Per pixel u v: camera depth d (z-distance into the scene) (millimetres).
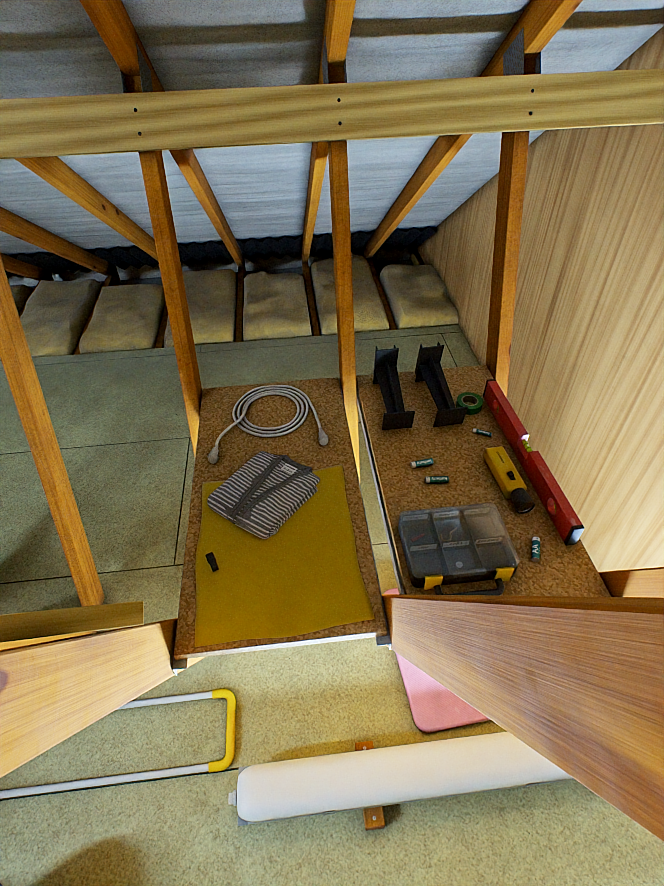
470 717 1314
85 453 2051
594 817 1185
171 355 2517
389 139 1619
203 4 940
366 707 1362
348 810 1144
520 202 1181
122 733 1329
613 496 1468
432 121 1068
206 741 1312
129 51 940
